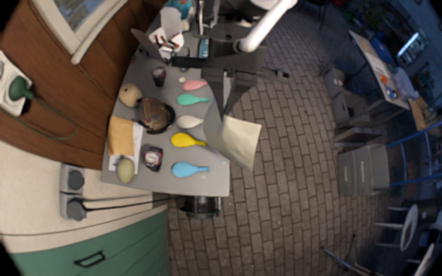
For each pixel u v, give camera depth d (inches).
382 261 30.75
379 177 34.44
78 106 12.71
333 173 48.07
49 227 5.79
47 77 6.97
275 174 48.16
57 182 8.81
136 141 18.21
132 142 17.66
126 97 17.15
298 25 74.77
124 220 20.83
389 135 53.68
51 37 5.58
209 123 12.39
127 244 20.13
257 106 55.21
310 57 65.16
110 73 18.18
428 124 22.74
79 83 12.23
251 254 39.94
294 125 53.43
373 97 60.65
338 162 48.73
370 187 30.53
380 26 52.19
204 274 37.20
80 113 13.20
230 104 8.70
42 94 6.65
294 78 59.98
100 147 17.48
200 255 39.59
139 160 17.50
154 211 34.16
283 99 56.47
